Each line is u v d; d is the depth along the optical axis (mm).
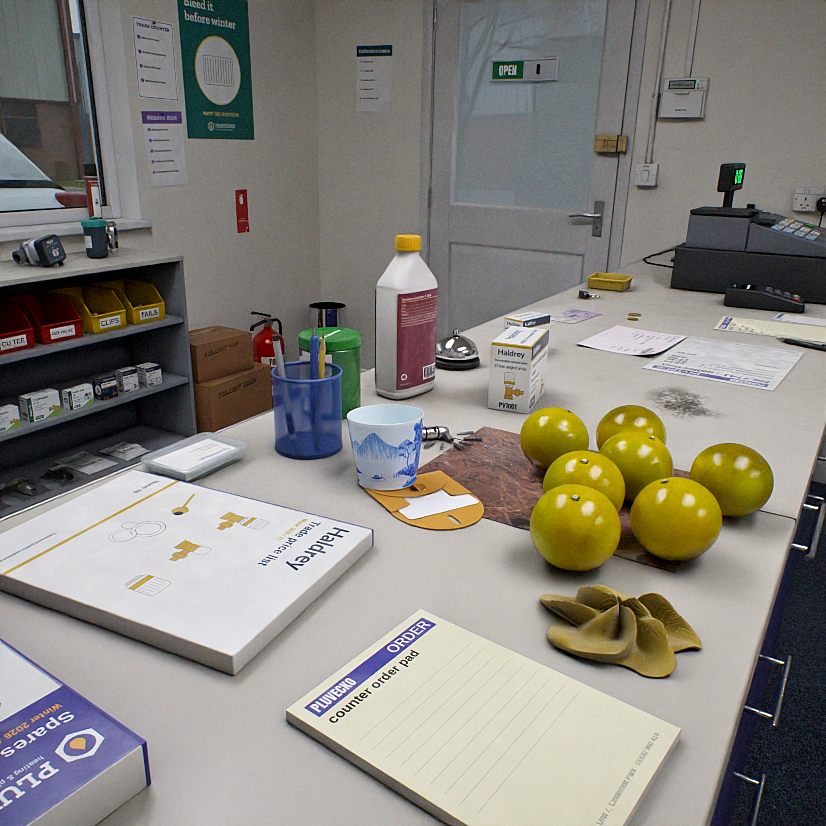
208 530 709
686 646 579
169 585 621
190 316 3531
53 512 737
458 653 559
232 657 539
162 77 3154
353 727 487
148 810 436
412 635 579
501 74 3441
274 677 544
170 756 474
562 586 664
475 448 957
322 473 878
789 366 1347
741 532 764
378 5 3664
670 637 595
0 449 2849
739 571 694
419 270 1098
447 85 3593
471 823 421
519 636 595
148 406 3297
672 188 3197
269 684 537
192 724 500
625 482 786
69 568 642
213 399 3247
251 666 555
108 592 610
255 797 446
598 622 583
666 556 684
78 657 562
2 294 2742
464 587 659
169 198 3302
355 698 512
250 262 3799
